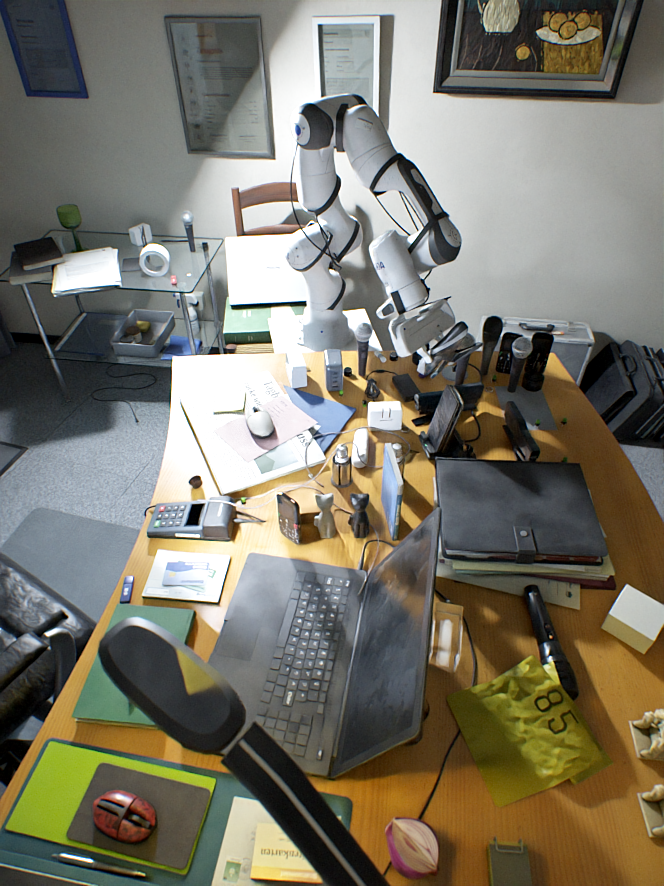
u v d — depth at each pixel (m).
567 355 2.564
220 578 1.173
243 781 0.498
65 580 2.051
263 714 0.973
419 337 1.448
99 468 2.443
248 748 0.510
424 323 1.465
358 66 2.077
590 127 2.122
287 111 2.214
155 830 0.862
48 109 2.316
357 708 0.933
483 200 2.340
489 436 1.486
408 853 0.804
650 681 1.030
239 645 1.063
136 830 0.841
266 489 1.358
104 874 0.814
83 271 2.270
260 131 2.265
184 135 2.318
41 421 2.657
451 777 0.920
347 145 1.420
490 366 1.701
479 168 2.262
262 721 0.965
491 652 1.070
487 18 1.918
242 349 2.280
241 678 1.019
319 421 1.519
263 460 1.396
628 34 1.886
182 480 1.379
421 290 1.429
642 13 1.886
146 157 2.395
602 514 1.302
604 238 2.379
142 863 0.835
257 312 2.360
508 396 1.601
